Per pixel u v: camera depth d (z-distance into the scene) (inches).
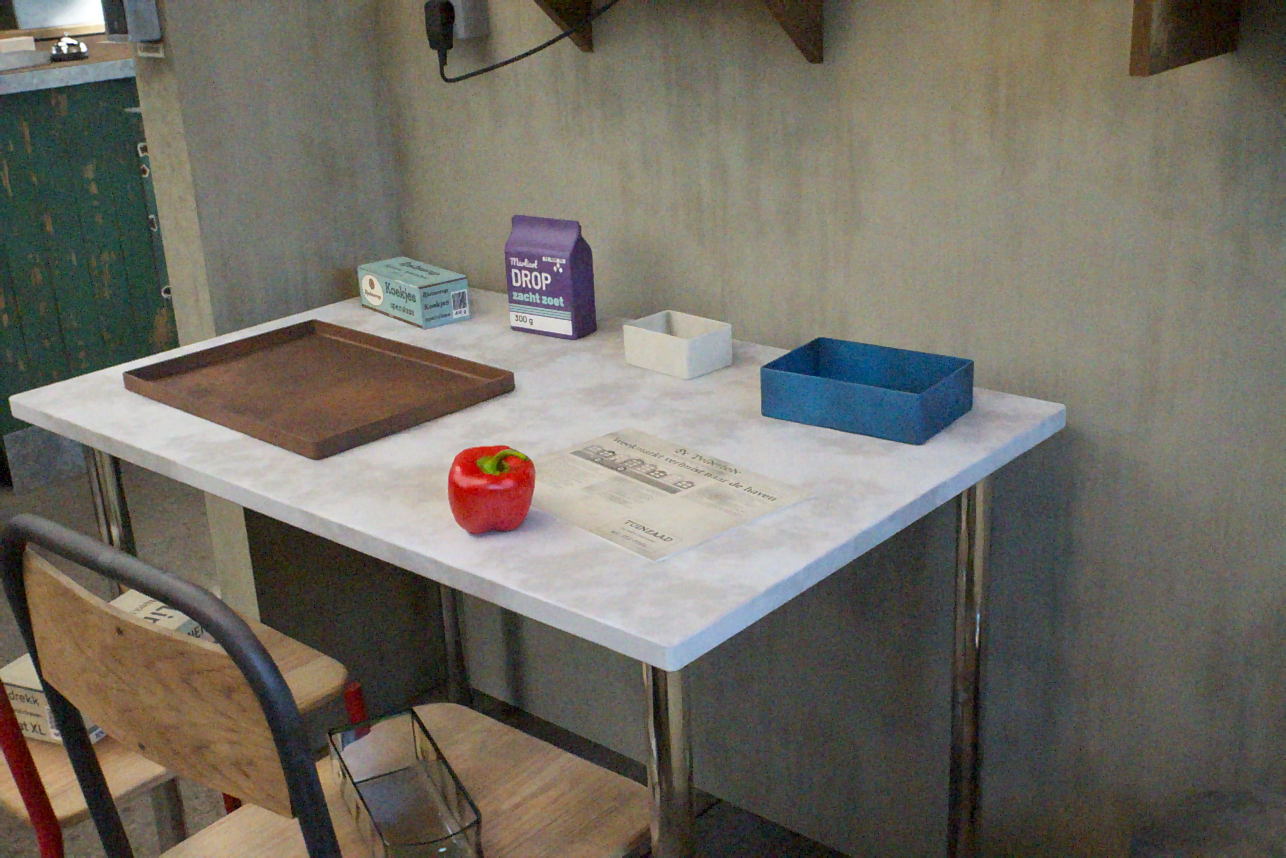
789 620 78.27
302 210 84.26
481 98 82.05
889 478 55.58
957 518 63.62
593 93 76.43
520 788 56.56
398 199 89.35
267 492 57.18
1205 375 59.17
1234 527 60.25
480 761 58.45
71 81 131.38
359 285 81.89
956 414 60.87
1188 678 63.67
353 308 82.21
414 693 98.63
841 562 50.68
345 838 54.08
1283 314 56.41
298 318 80.78
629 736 89.98
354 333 75.01
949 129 63.48
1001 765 71.77
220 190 79.98
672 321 71.53
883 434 59.28
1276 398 57.54
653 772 49.61
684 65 71.96
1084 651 66.74
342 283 87.42
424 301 77.04
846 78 66.12
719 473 56.57
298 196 83.86
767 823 83.62
